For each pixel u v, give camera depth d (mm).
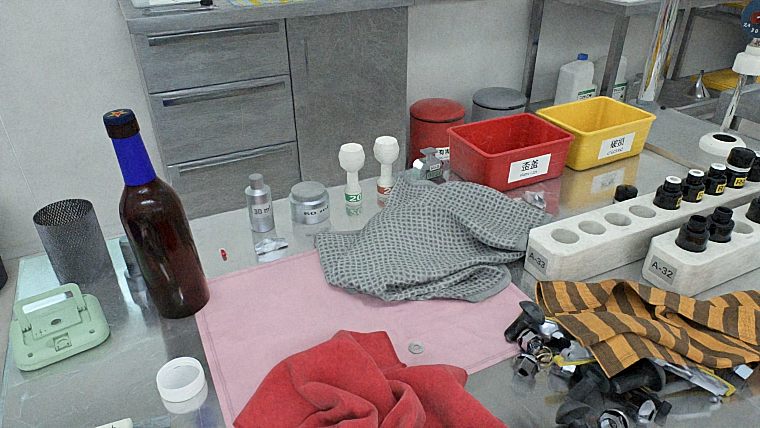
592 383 477
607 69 2240
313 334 557
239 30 1575
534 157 804
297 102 1801
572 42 2822
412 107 2361
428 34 2418
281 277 640
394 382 465
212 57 1610
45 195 2019
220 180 1811
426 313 583
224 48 1613
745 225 645
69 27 1799
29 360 512
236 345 544
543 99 2925
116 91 1957
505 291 614
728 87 2992
